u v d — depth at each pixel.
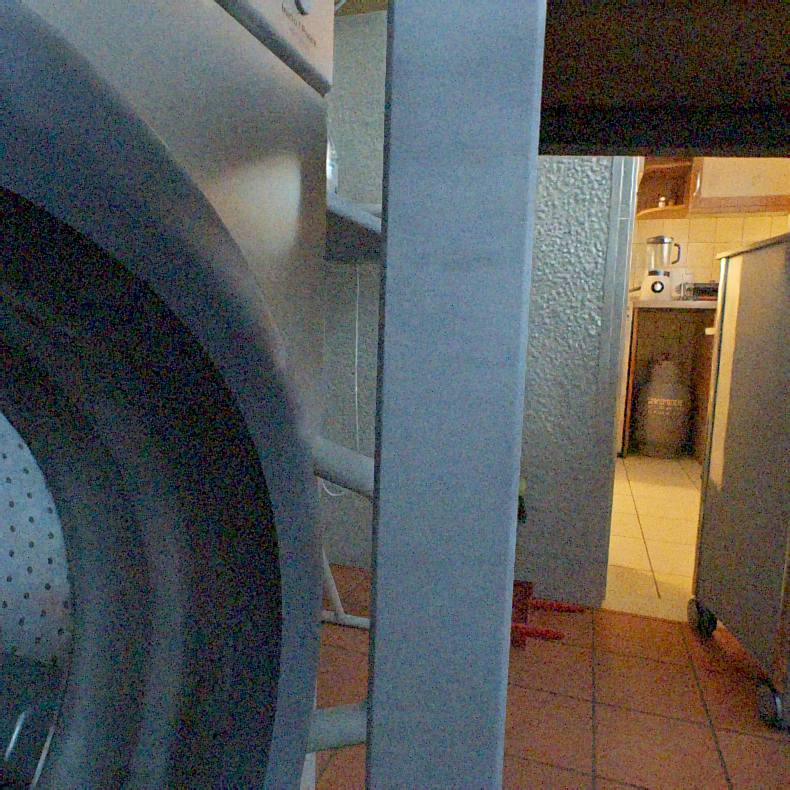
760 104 0.423
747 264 1.206
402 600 0.122
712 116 0.432
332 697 1.099
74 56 0.146
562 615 1.454
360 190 1.598
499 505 0.118
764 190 3.286
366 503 1.680
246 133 0.294
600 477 1.469
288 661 0.281
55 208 0.147
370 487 0.284
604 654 1.281
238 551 0.262
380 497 0.120
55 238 0.152
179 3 0.242
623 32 0.330
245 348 0.222
